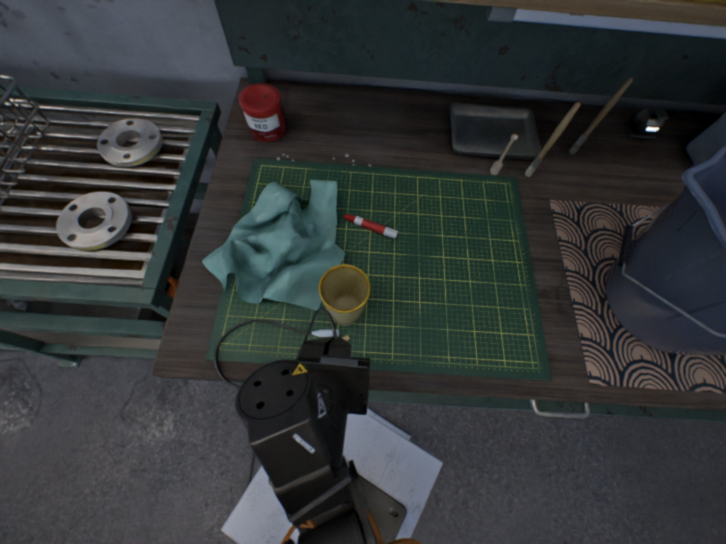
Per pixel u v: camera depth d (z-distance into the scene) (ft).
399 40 2.430
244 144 2.599
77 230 2.114
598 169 2.672
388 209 2.404
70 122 2.571
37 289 2.013
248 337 1.981
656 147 2.804
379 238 2.302
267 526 1.543
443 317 2.091
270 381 0.885
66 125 2.595
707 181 1.781
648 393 1.970
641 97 2.731
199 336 1.978
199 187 3.566
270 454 0.772
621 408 3.991
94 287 2.035
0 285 2.012
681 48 2.384
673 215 1.652
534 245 2.351
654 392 1.974
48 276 2.225
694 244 1.502
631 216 2.490
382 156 2.617
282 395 0.839
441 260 2.255
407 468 1.667
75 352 4.011
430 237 2.325
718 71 2.514
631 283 1.904
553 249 2.345
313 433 0.790
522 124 2.820
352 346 1.989
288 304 2.076
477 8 2.225
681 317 1.676
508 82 2.674
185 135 2.626
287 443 0.775
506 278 2.224
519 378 1.960
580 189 2.578
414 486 1.637
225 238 2.254
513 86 2.702
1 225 2.183
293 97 2.837
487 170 2.611
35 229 2.183
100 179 2.557
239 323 2.013
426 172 2.561
